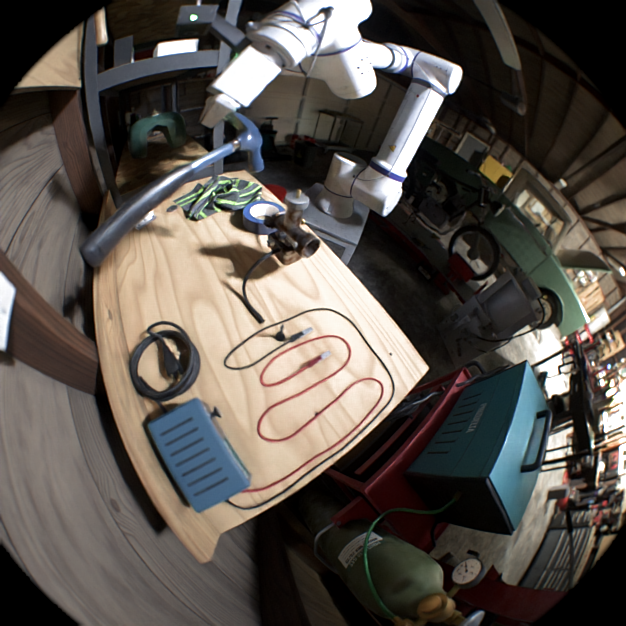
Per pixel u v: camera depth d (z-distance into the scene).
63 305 0.239
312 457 0.305
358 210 1.024
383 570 0.196
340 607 0.354
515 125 1.877
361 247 1.959
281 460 0.293
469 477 0.264
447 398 0.607
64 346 0.152
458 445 0.384
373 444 0.755
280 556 0.372
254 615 0.132
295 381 0.362
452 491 0.300
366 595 0.159
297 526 0.813
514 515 0.174
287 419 0.328
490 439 0.304
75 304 0.288
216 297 0.406
